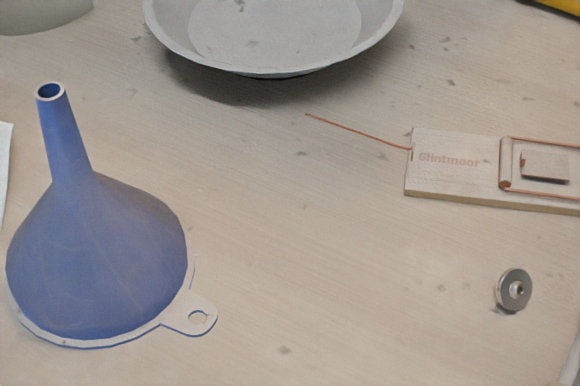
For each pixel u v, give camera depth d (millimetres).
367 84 499
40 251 372
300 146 466
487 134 468
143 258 379
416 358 372
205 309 392
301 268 409
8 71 519
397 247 416
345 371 369
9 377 371
